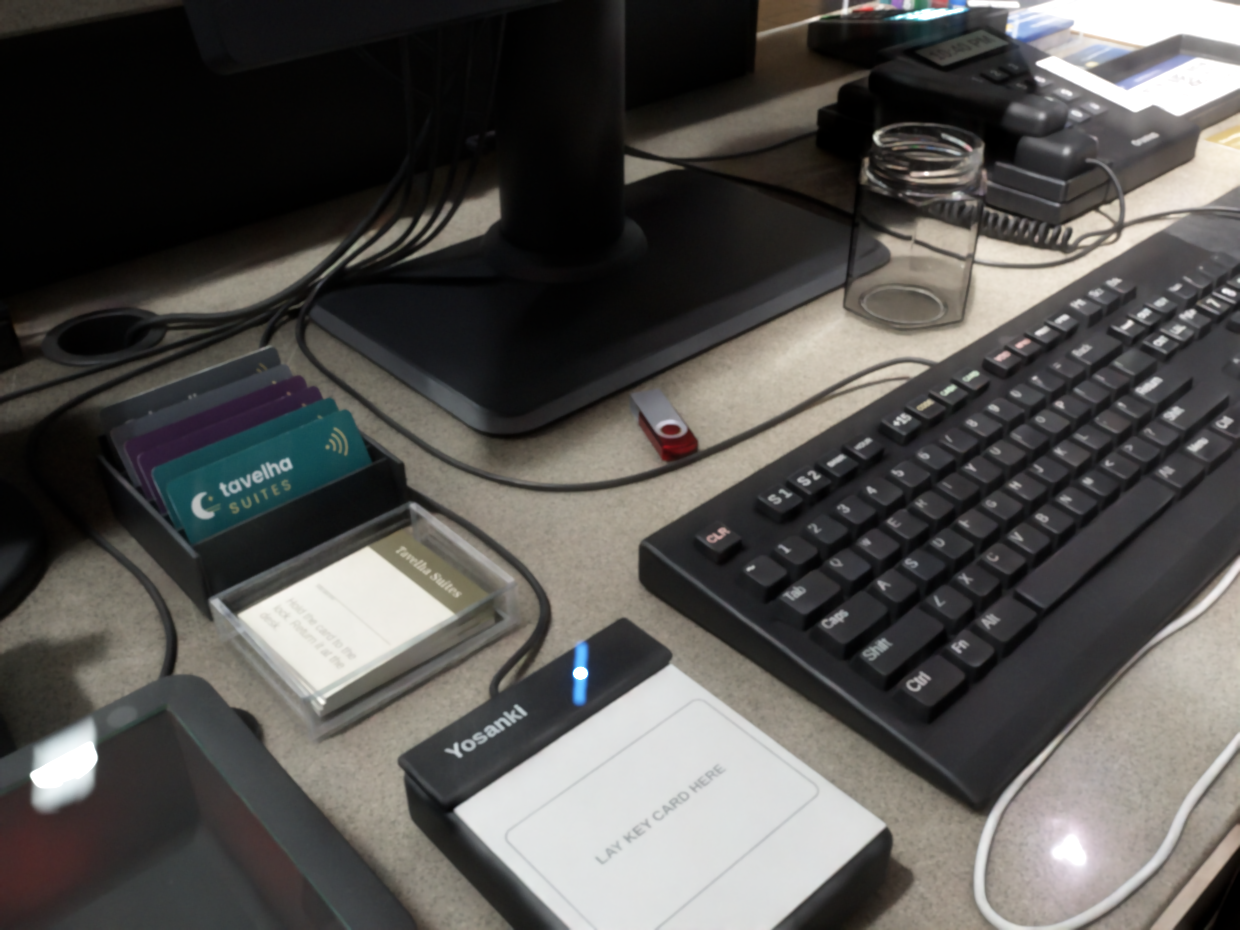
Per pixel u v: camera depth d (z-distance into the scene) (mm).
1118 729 429
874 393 622
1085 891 374
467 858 362
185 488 477
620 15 659
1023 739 412
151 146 739
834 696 424
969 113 820
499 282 710
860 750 422
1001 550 476
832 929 354
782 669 440
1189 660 458
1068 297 654
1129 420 558
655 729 390
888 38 1063
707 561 470
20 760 327
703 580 462
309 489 507
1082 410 557
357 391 626
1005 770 402
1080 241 763
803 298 702
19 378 639
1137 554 490
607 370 623
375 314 676
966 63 913
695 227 775
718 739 386
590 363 629
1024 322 630
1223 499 522
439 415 606
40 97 683
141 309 700
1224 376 601
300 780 412
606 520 533
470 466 562
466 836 359
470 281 711
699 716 394
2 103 671
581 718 393
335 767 416
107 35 693
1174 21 1234
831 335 675
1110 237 784
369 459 523
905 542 479
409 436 585
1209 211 809
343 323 670
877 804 402
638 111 1000
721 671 454
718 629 461
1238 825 404
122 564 506
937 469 515
